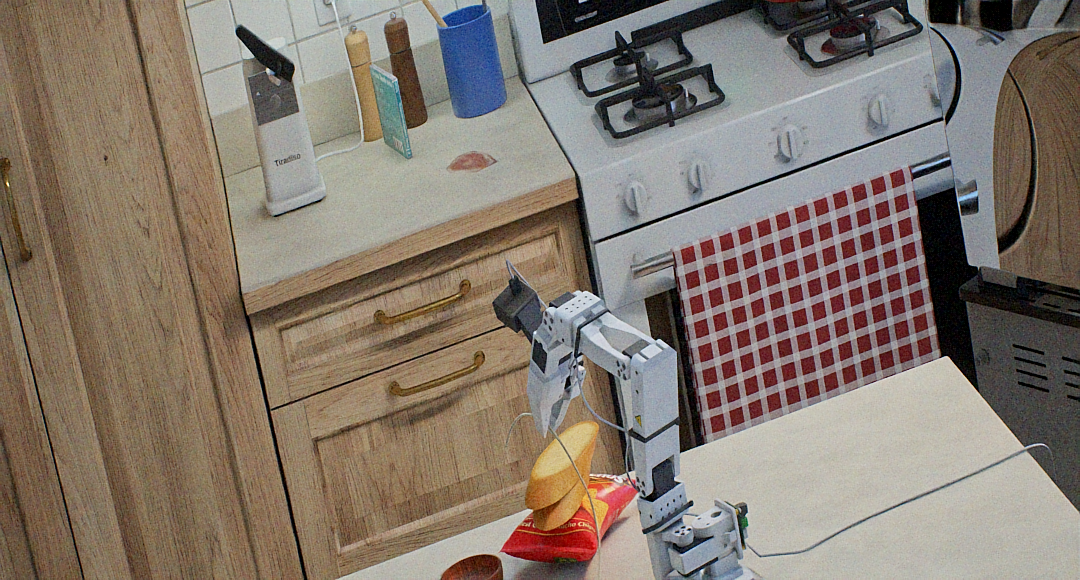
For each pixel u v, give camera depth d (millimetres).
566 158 4671
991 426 3256
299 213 4756
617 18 5066
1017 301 4209
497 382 4643
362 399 4600
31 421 4506
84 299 4476
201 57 5025
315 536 4642
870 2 4919
